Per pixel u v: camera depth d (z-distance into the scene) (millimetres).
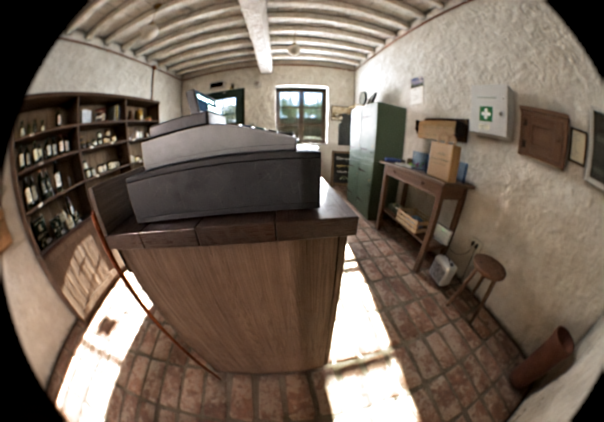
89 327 470
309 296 419
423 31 975
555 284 375
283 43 1951
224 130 263
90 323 505
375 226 2280
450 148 953
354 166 2677
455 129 1050
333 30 1542
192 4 529
